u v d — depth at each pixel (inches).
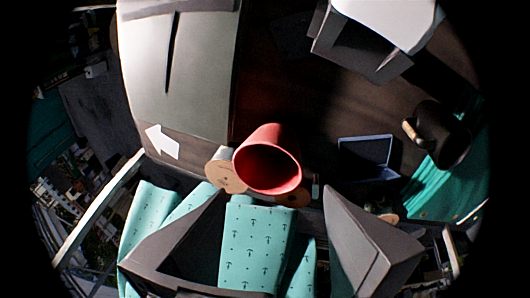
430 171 8.35
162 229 2.47
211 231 3.36
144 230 13.73
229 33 7.26
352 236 2.43
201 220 2.98
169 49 8.36
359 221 2.40
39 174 57.59
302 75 9.28
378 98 8.43
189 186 75.38
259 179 11.64
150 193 16.54
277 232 16.09
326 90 9.41
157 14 6.70
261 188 11.25
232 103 11.12
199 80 9.54
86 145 110.32
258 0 6.75
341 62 4.14
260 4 6.92
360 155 11.12
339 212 3.13
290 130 10.86
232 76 9.00
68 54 19.72
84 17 17.06
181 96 10.63
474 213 6.44
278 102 10.89
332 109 10.06
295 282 12.77
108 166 79.75
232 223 15.97
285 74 9.55
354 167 11.89
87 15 16.73
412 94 7.17
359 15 2.24
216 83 9.43
